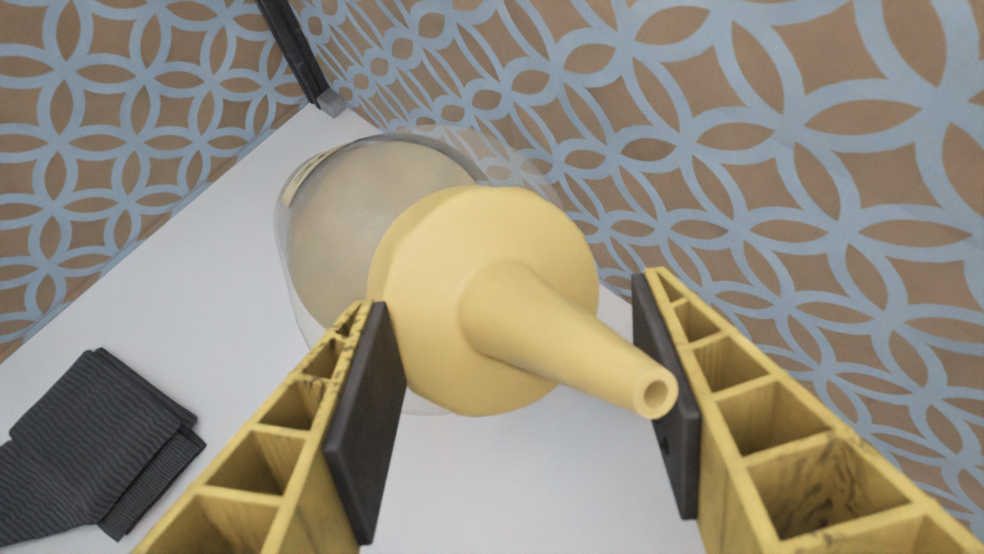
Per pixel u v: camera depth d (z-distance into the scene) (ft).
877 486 0.181
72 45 1.365
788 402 0.216
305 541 0.202
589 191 1.280
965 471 1.078
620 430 1.426
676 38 0.811
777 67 0.734
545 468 1.405
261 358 1.603
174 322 1.679
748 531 0.173
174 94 1.623
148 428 1.430
